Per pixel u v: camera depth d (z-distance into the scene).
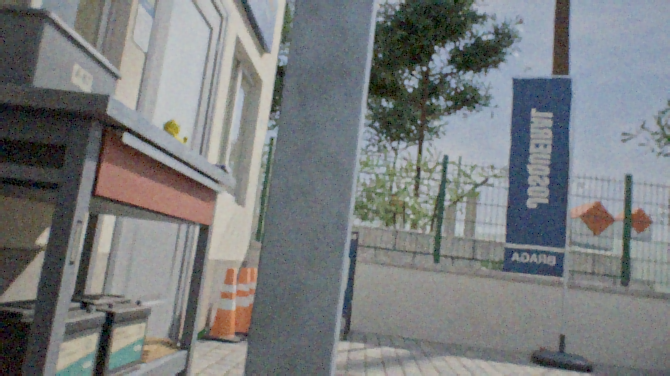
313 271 0.598
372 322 4.667
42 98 1.008
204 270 1.870
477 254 6.644
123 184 1.178
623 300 4.568
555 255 4.236
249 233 4.775
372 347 3.824
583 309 4.577
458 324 4.620
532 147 4.433
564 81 4.462
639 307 4.552
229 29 3.505
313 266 0.599
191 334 1.826
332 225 0.605
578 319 4.566
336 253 0.600
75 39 1.201
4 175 1.087
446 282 4.683
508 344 4.569
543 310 4.595
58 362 1.070
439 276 4.694
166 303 2.956
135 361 1.447
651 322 4.526
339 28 0.643
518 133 4.474
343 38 0.640
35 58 1.079
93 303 1.324
